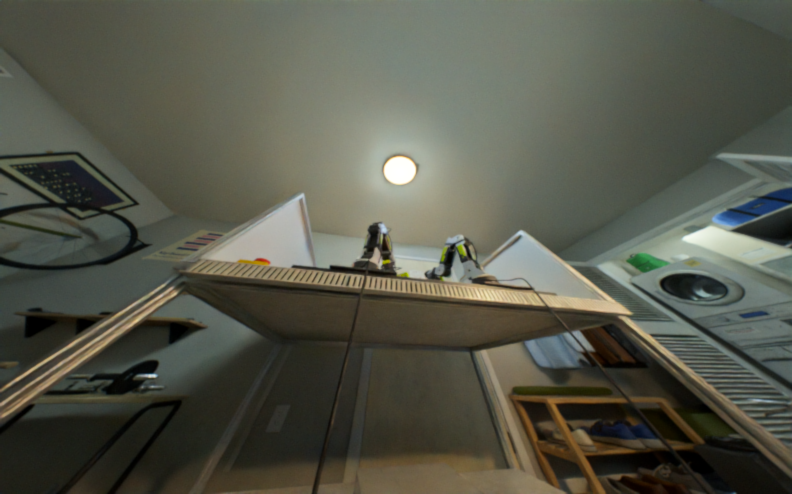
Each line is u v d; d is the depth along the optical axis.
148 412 0.818
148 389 0.821
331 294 0.378
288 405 0.918
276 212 0.616
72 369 0.223
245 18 0.956
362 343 0.999
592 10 0.927
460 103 1.241
